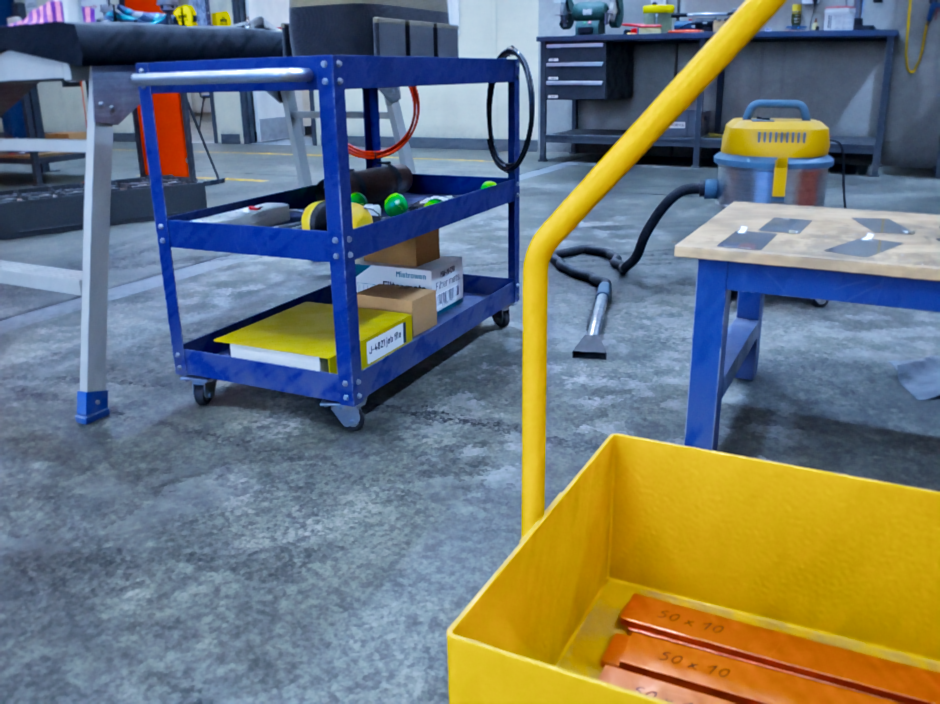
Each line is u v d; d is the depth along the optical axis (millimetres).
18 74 1611
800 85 5848
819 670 806
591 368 1867
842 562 857
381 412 1643
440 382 1798
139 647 967
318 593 1070
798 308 2309
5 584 1088
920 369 1797
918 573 822
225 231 1507
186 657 950
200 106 12781
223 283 2688
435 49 1816
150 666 935
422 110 7315
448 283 2053
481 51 6895
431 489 1336
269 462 1437
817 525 858
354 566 1129
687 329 2136
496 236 3377
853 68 5656
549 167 5780
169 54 1677
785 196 2245
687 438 1414
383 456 1454
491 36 6815
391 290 1930
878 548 835
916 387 1720
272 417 1626
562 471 1390
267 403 1696
